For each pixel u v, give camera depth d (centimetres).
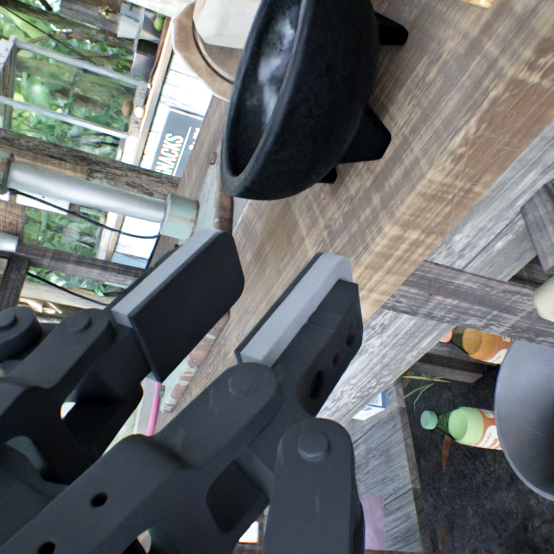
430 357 140.3
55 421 11.4
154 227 281.9
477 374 144.0
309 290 12.4
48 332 13.4
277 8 32.2
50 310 342.1
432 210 25.7
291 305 12.2
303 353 11.6
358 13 25.0
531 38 19.8
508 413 99.7
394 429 127.0
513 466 93.2
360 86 25.6
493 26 22.1
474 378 145.6
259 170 26.3
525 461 94.5
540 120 22.2
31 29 629.0
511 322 35.2
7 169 57.6
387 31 27.7
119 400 13.3
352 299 12.6
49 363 11.8
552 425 101.2
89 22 446.1
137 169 104.7
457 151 23.2
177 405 60.3
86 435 12.7
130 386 13.4
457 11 24.8
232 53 45.0
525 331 36.1
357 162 31.1
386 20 28.6
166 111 229.6
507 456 94.8
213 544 10.1
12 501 9.5
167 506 8.8
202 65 41.4
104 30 451.7
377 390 41.5
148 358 13.6
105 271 115.7
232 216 55.9
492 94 21.3
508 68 20.6
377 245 27.4
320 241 33.6
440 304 33.3
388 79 29.7
